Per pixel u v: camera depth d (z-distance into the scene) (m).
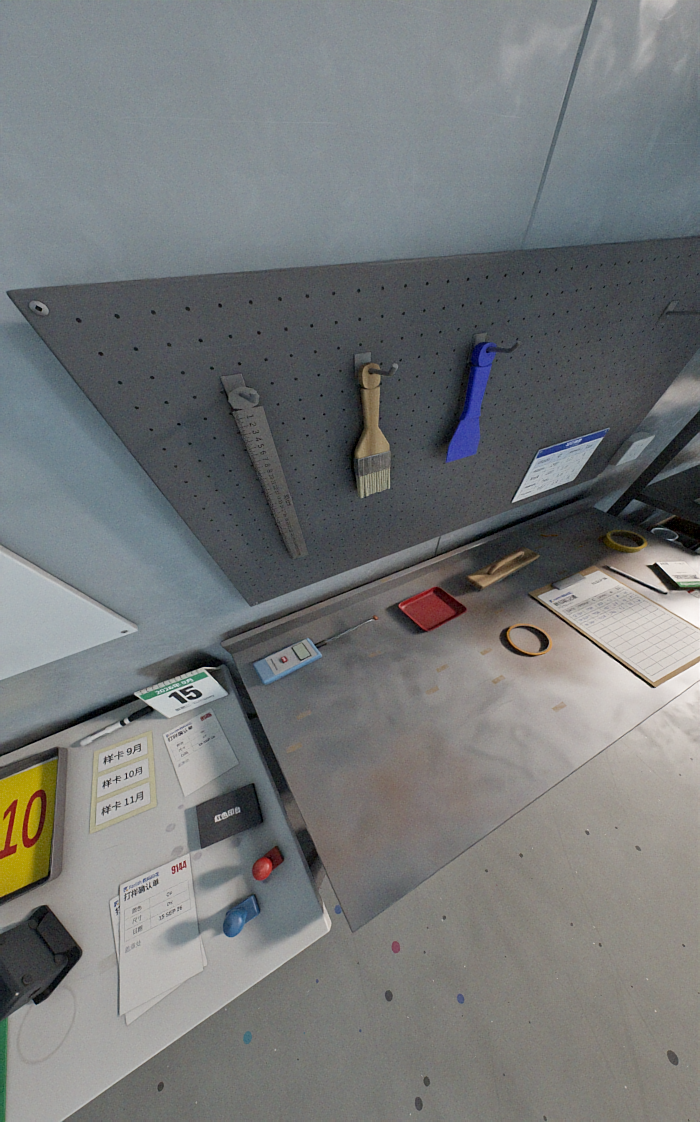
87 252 0.234
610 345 0.511
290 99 0.222
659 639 0.704
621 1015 0.804
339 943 0.912
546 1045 0.779
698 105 0.335
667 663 0.663
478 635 0.739
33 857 0.544
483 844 1.047
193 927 0.480
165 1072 0.780
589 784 1.148
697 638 0.701
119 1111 0.746
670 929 0.899
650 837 1.039
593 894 0.955
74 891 0.516
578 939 0.895
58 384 0.281
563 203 0.350
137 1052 0.407
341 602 0.781
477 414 0.462
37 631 0.464
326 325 0.310
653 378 0.642
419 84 0.242
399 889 0.451
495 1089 0.742
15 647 0.468
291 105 0.224
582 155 0.324
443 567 0.899
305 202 0.263
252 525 0.467
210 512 0.417
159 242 0.245
